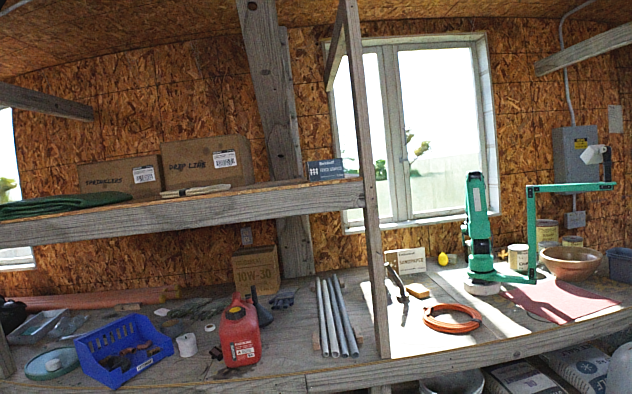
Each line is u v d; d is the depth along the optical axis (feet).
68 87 6.216
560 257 5.250
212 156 4.700
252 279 5.852
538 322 3.796
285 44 6.213
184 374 3.595
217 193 3.310
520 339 3.615
